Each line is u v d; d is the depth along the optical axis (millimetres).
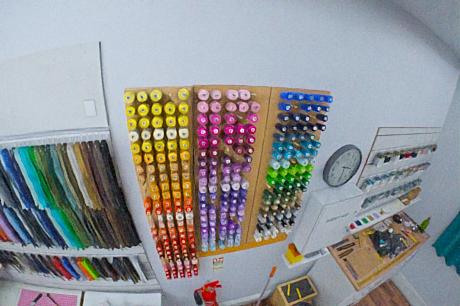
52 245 765
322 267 1580
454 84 1216
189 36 594
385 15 729
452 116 1324
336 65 794
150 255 1030
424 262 1534
